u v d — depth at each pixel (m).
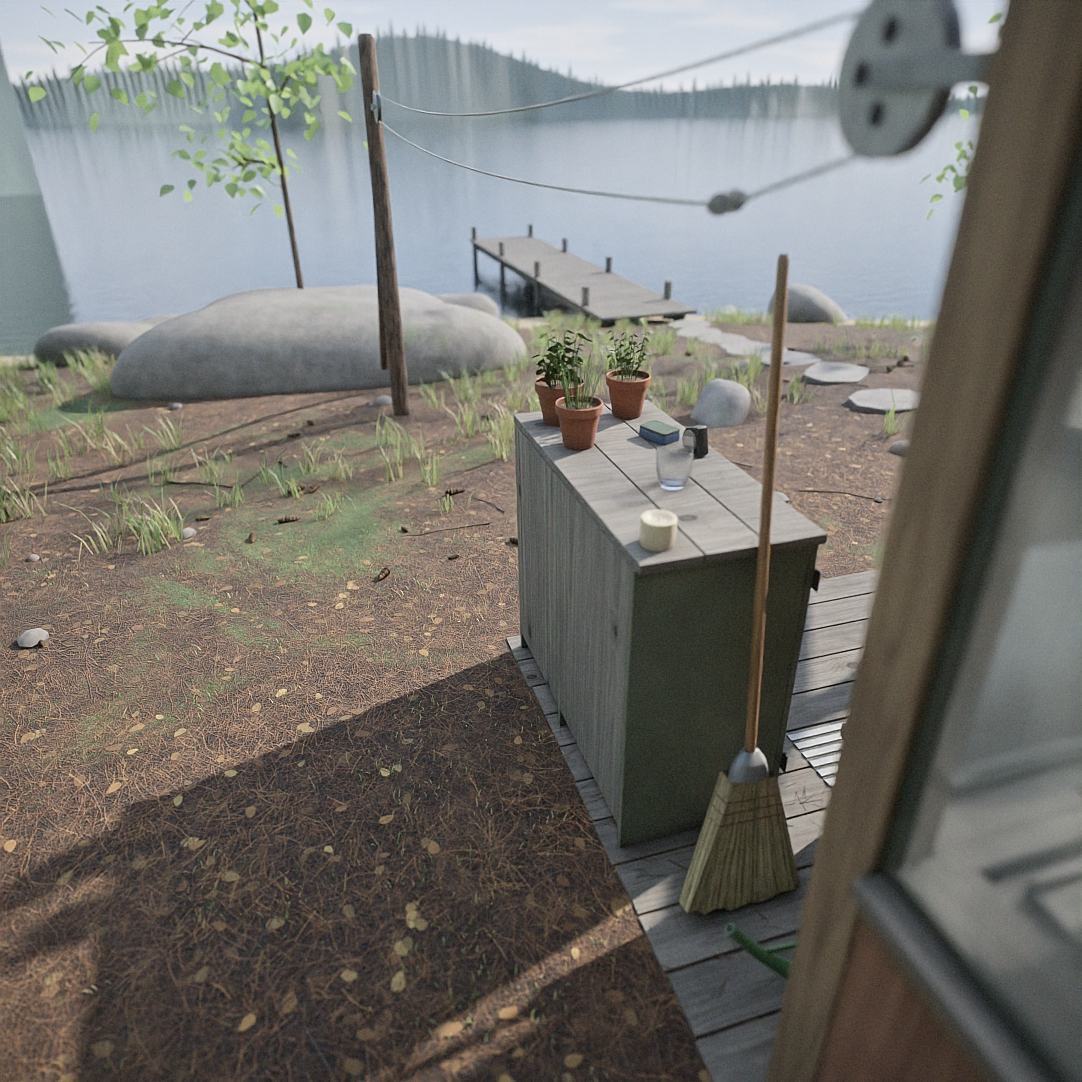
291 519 3.649
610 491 1.839
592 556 1.802
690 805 1.937
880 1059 0.953
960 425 0.688
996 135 0.612
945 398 0.700
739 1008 1.587
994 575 0.701
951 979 0.804
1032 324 0.622
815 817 2.013
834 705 2.389
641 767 1.825
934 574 0.744
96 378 6.371
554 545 2.092
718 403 4.671
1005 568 0.690
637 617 1.622
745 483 1.871
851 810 0.928
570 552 1.962
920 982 0.821
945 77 0.682
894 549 0.791
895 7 0.731
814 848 1.929
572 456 2.027
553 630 2.230
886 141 0.766
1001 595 0.697
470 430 4.596
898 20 0.730
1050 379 0.620
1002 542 0.689
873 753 0.872
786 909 1.782
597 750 1.990
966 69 0.660
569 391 2.152
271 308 5.975
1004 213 0.615
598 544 1.750
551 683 2.343
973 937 0.793
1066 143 0.563
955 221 0.661
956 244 0.664
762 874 1.769
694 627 1.680
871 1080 0.978
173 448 4.768
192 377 5.702
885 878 0.910
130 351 5.789
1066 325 0.637
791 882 1.802
